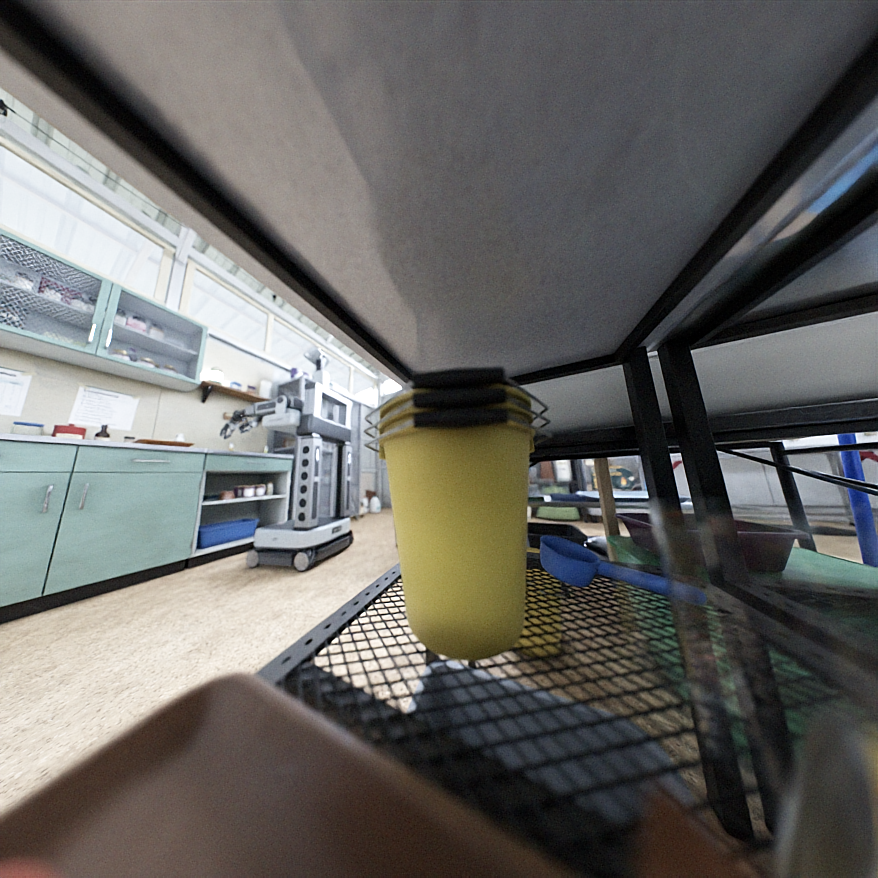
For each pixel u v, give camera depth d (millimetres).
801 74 128
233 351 1995
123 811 97
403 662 591
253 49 114
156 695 526
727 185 178
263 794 98
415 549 222
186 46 113
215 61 117
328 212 185
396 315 305
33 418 1130
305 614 823
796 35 116
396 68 121
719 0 107
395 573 394
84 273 1171
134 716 480
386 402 225
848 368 352
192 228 192
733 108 140
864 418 328
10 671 616
